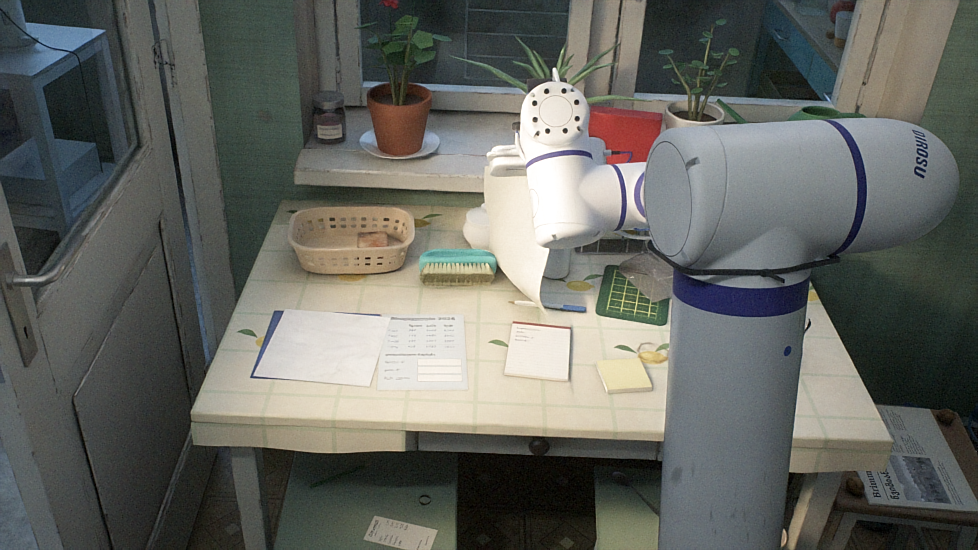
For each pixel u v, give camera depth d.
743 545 0.830
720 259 0.748
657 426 1.419
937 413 1.942
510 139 2.015
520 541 2.162
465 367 1.522
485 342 1.584
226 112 1.899
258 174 1.976
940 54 1.807
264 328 1.594
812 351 1.598
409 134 1.881
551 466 2.375
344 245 1.833
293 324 1.603
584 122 1.308
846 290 2.111
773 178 0.723
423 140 1.971
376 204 1.988
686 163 0.725
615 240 1.888
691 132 0.741
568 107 1.311
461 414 1.425
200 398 1.433
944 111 1.867
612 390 1.479
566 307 1.670
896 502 1.714
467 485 2.307
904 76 1.958
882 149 0.748
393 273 1.758
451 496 1.691
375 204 1.988
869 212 0.745
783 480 0.830
